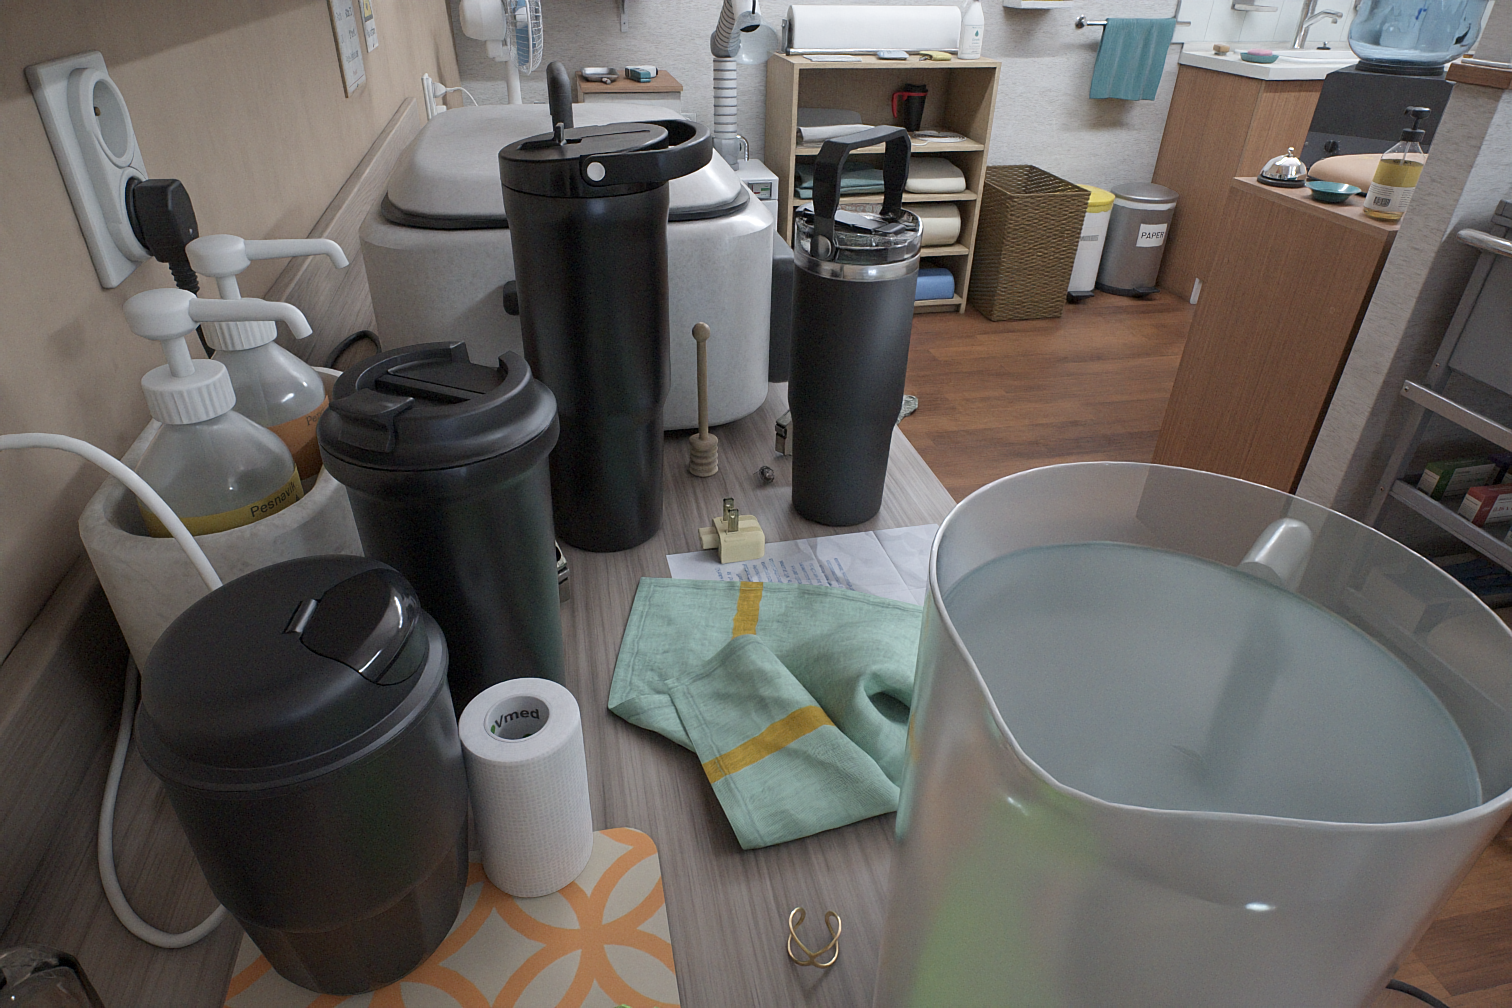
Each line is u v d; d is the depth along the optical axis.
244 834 0.252
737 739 0.409
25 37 0.444
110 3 0.537
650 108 0.827
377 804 0.264
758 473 0.642
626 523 0.547
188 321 0.355
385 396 0.318
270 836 0.253
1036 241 3.186
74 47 0.490
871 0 3.131
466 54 2.963
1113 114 3.518
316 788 0.249
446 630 0.357
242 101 0.762
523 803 0.324
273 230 0.814
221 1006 0.318
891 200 0.535
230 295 0.430
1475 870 1.365
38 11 0.458
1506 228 1.314
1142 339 3.196
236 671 0.247
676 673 0.459
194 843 0.266
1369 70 2.233
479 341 0.602
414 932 0.303
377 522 0.334
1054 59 3.363
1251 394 1.789
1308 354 1.644
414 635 0.269
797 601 0.515
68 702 0.394
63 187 0.466
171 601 0.365
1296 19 3.466
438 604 0.350
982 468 2.388
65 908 0.349
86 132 0.469
